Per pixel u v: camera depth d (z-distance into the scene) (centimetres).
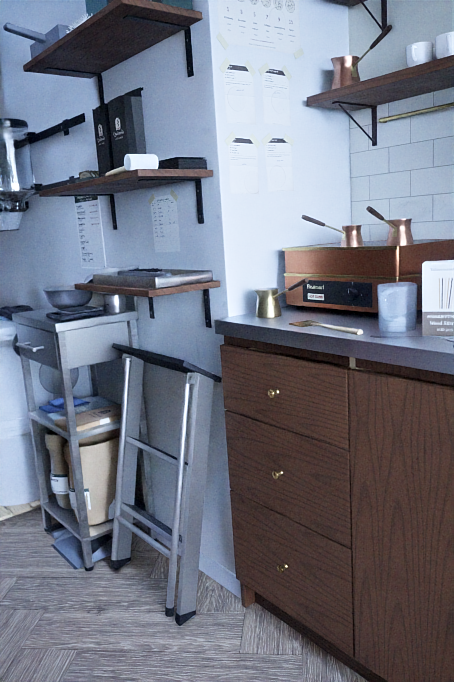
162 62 167.3
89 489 206.1
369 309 146.0
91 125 206.7
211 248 164.6
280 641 163.8
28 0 228.8
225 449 176.7
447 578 116.1
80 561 209.3
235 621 173.2
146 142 181.0
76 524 211.5
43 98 233.8
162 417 203.6
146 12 142.9
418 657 125.6
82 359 195.4
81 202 222.9
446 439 110.6
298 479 146.2
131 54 176.0
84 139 212.7
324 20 173.2
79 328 190.1
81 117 207.5
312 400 137.2
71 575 201.9
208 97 154.1
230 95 155.1
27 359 219.3
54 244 250.9
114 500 211.9
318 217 181.5
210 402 169.8
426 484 116.0
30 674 157.3
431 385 111.5
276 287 173.9
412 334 123.7
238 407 160.6
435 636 121.0
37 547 221.6
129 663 159.0
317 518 143.2
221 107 153.9
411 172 170.6
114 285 169.3
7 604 188.1
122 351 195.0
